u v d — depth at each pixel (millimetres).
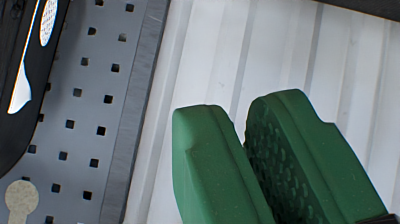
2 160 575
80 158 724
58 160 722
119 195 721
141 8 754
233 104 792
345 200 125
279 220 152
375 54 796
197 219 130
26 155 721
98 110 733
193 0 812
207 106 146
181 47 799
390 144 801
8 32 483
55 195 716
